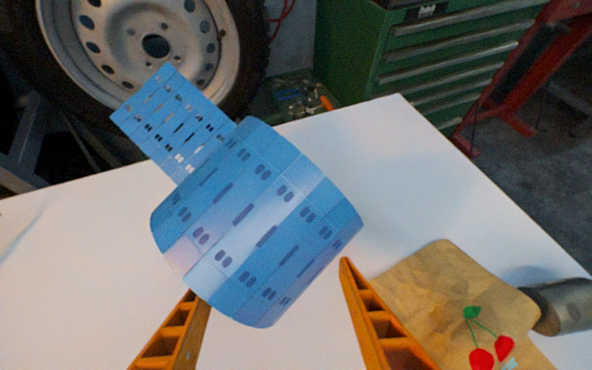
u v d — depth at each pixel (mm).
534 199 1388
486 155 1585
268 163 112
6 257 331
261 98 1239
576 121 1746
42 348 271
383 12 648
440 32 755
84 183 401
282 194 110
